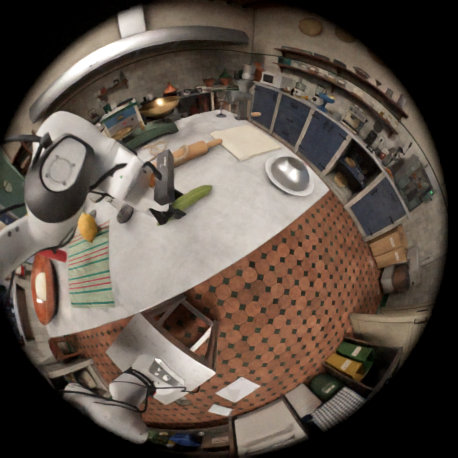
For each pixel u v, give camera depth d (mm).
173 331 879
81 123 74
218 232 338
